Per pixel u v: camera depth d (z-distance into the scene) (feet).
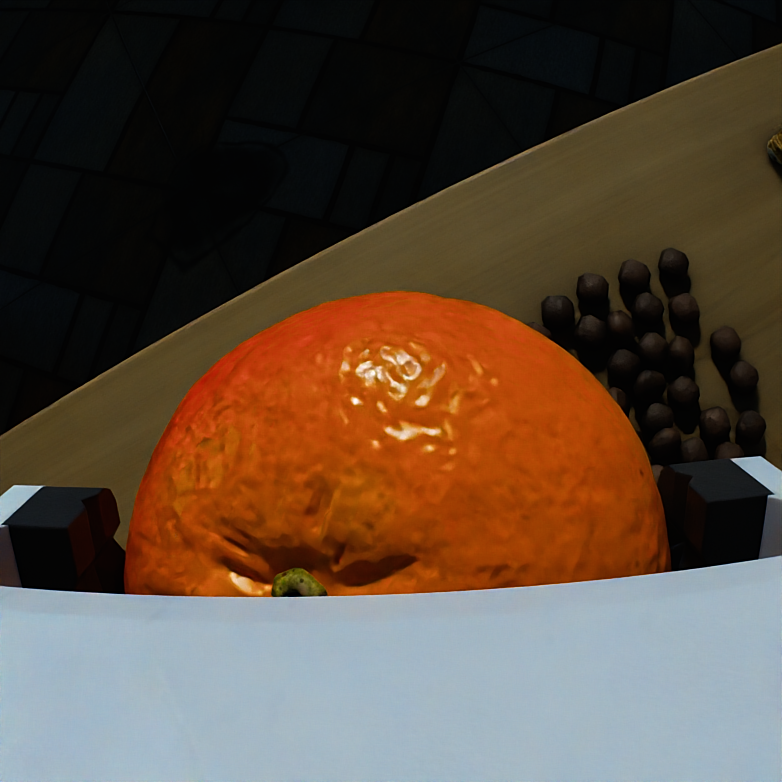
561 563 0.240
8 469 0.891
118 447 0.887
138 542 0.295
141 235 4.024
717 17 4.105
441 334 0.275
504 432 0.251
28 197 4.143
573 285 0.889
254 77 4.183
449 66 4.111
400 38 4.173
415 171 3.985
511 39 4.129
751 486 0.278
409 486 0.244
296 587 0.253
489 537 0.238
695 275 0.882
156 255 3.992
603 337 0.852
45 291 4.004
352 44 4.185
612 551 0.248
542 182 0.918
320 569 0.253
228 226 3.994
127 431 0.890
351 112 4.086
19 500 0.295
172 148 4.123
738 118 0.922
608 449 0.263
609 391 0.830
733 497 0.269
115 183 4.107
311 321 0.300
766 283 0.874
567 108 4.012
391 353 0.269
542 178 0.919
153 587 0.279
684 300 0.854
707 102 0.929
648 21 4.115
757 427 0.817
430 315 0.286
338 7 4.254
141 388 0.899
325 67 4.162
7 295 4.021
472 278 0.899
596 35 4.107
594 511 0.249
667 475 0.313
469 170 3.967
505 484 0.244
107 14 4.399
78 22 4.410
